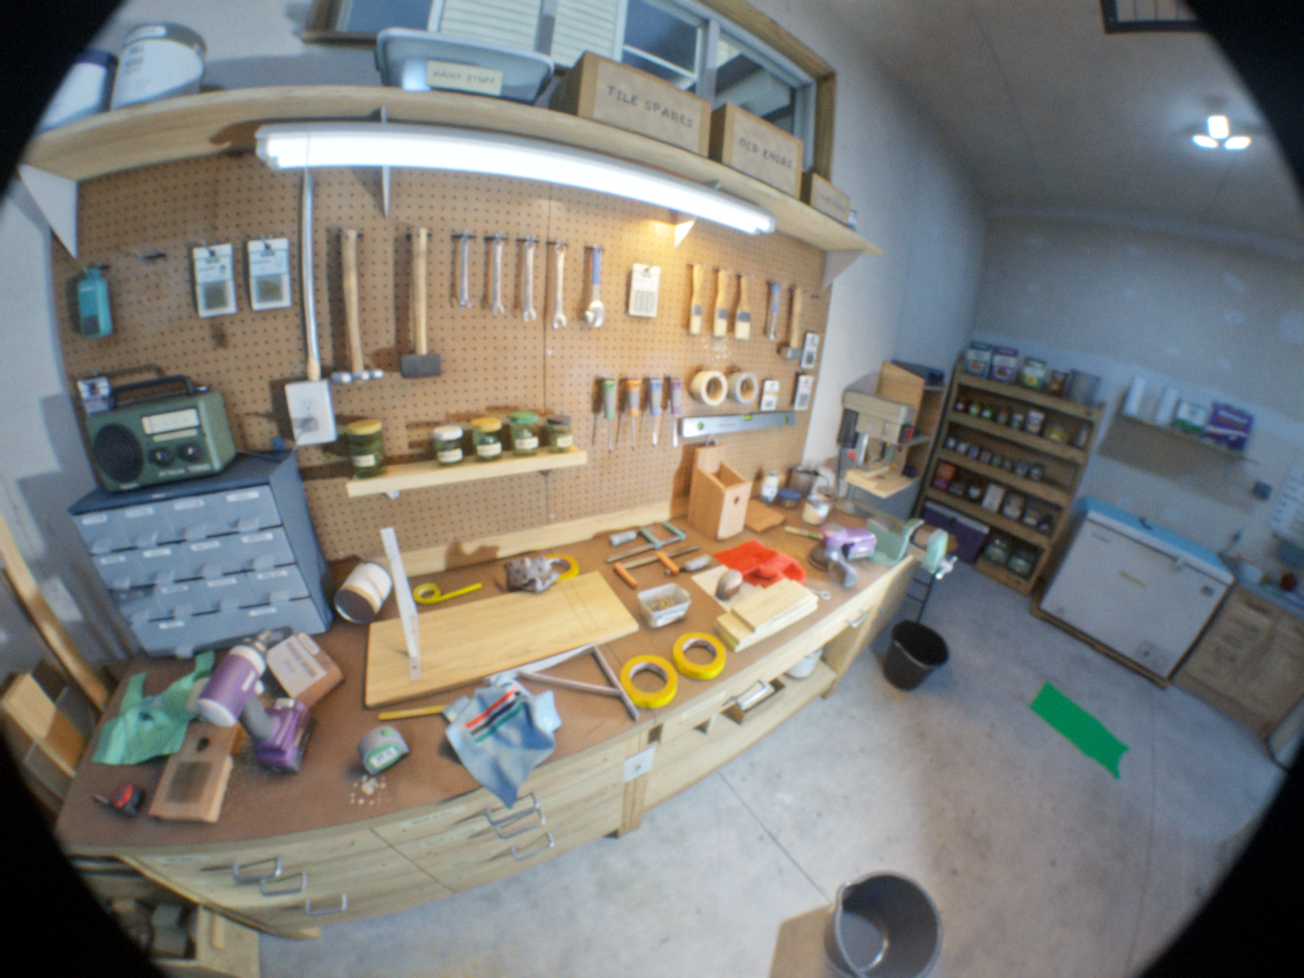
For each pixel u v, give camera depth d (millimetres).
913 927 548
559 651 746
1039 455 2359
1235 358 911
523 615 834
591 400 1041
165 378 406
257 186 438
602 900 774
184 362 464
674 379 1155
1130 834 540
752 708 1313
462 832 523
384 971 426
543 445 1012
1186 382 1265
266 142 333
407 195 619
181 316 433
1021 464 2229
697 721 803
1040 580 2315
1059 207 1770
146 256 343
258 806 305
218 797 277
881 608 1515
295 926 360
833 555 1106
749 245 1129
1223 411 1000
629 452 1172
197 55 204
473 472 817
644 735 735
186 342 456
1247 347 816
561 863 872
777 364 1390
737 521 1288
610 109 590
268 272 508
